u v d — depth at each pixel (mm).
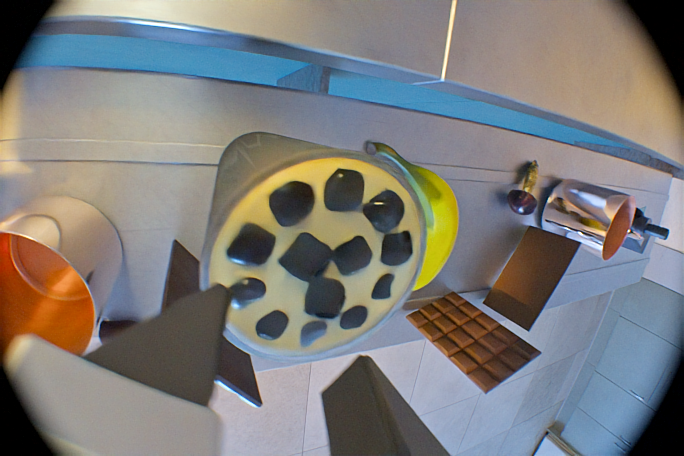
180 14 148
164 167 216
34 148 175
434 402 1936
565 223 367
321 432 1606
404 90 377
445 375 1884
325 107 248
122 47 258
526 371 2343
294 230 107
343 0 177
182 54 285
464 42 218
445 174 314
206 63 327
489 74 235
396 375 1693
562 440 2900
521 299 366
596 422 2600
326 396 88
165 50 269
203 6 151
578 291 522
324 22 177
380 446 65
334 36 182
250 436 1422
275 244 106
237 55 276
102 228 190
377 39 193
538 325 2179
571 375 2827
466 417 2182
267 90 227
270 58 279
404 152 290
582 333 2599
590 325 2626
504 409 2410
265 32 167
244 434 1404
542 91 264
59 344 170
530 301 357
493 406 2304
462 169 321
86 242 163
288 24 170
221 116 221
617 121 329
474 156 326
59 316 195
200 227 239
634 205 348
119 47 258
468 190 337
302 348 130
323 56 192
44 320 185
